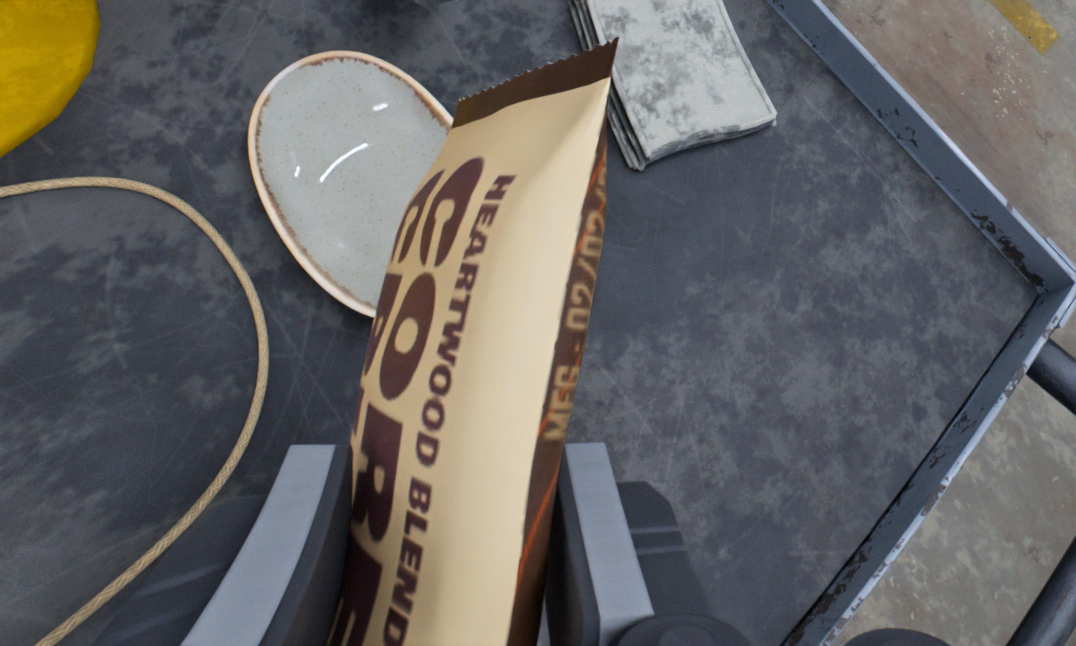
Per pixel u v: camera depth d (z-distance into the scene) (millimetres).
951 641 1150
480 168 110
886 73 475
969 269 475
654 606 86
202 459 308
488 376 91
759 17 495
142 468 302
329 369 338
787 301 428
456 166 119
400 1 419
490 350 92
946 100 1559
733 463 385
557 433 94
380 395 103
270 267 345
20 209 322
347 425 331
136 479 301
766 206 446
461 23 426
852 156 478
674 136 421
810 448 401
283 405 325
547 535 91
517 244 96
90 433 302
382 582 90
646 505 105
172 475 304
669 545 97
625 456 369
